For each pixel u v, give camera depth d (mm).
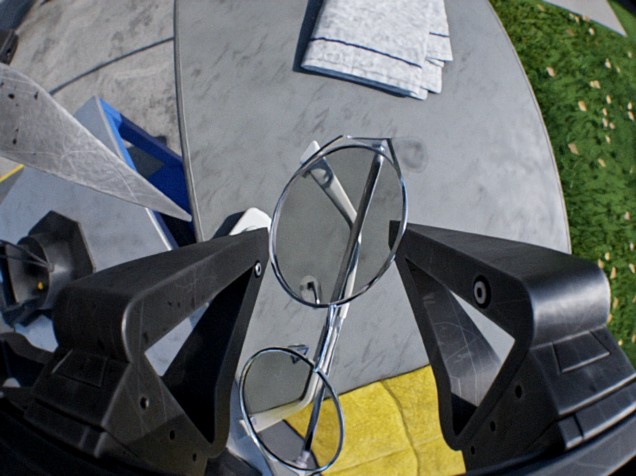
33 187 426
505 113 436
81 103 1091
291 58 413
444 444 421
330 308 91
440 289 86
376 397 413
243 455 451
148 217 445
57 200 431
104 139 439
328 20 387
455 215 427
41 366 66
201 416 65
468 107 431
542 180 440
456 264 60
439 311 80
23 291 312
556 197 442
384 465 414
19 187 422
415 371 417
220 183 406
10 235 420
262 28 411
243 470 442
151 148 720
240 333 85
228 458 440
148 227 445
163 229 473
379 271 88
